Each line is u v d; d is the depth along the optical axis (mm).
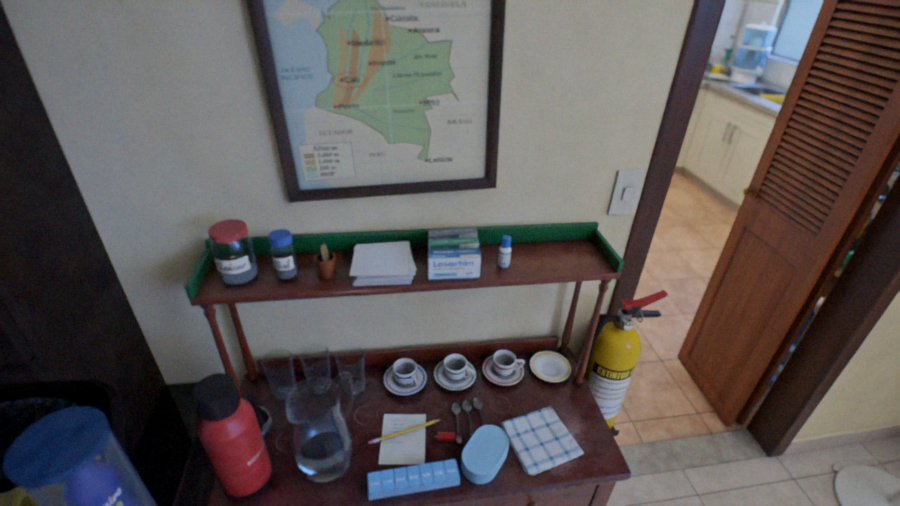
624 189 1070
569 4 840
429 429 1075
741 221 1912
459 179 987
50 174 797
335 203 989
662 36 896
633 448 1945
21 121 734
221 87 829
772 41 4033
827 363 1639
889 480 1811
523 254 1042
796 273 1648
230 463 842
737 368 1964
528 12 837
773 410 1891
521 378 1193
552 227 1070
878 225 1439
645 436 1997
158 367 1146
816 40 1524
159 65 794
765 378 1883
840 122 1466
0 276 679
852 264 1531
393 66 842
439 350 1235
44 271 772
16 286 709
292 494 932
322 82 839
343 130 893
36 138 766
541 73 902
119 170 881
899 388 1794
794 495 1782
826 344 1640
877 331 1552
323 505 916
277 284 917
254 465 882
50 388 1120
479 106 907
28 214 742
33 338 738
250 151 901
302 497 928
